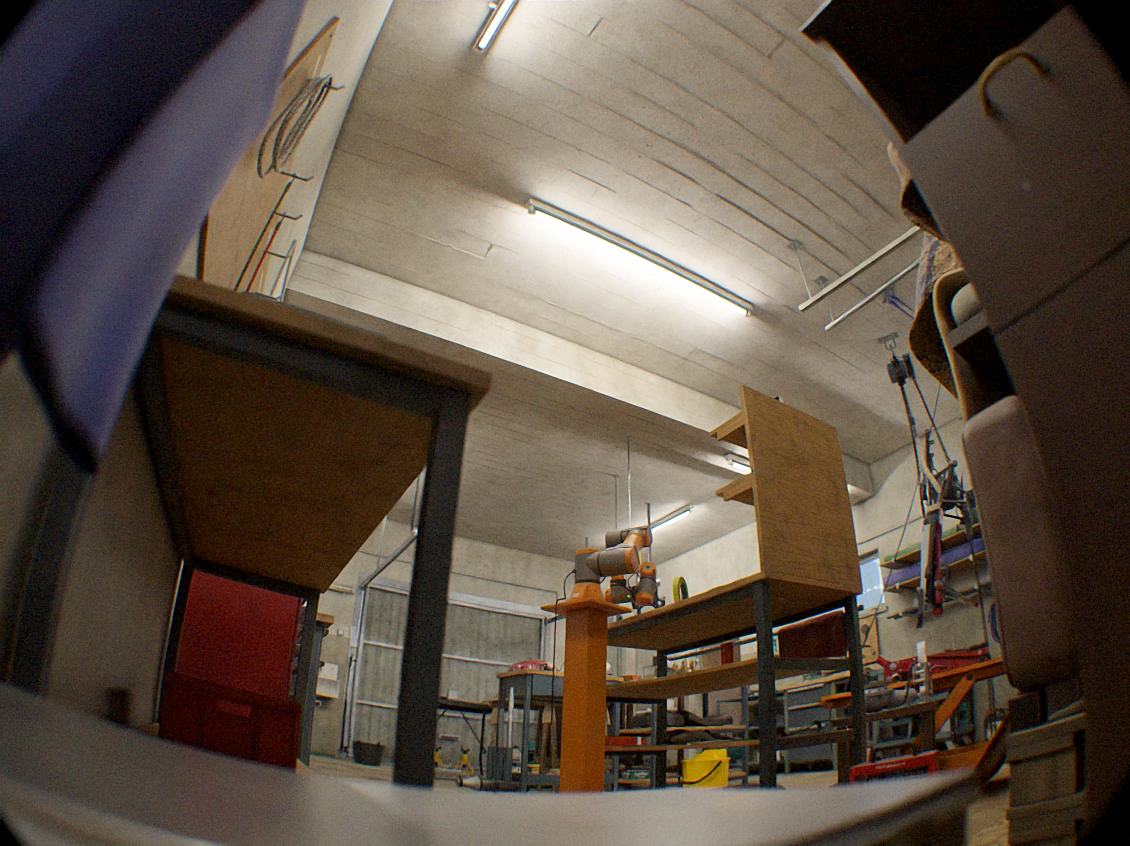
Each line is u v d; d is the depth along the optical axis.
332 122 2.145
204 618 1.825
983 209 0.480
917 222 0.996
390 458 1.033
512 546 7.611
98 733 0.244
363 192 2.937
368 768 4.417
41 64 0.178
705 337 3.907
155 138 0.291
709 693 8.132
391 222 3.133
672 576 7.715
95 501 0.708
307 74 1.150
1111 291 0.334
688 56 2.200
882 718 2.156
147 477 1.040
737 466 4.601
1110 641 0.278
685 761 3.366
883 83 0.880
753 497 1.896
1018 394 0.420
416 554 0.727
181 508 1.293
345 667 5.977
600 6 2.018
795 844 0.183
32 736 0.152
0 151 0.179
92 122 0.272
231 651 1.826
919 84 0.859
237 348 0.699
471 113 2.525
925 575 2.807
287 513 1.307
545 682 3.421
